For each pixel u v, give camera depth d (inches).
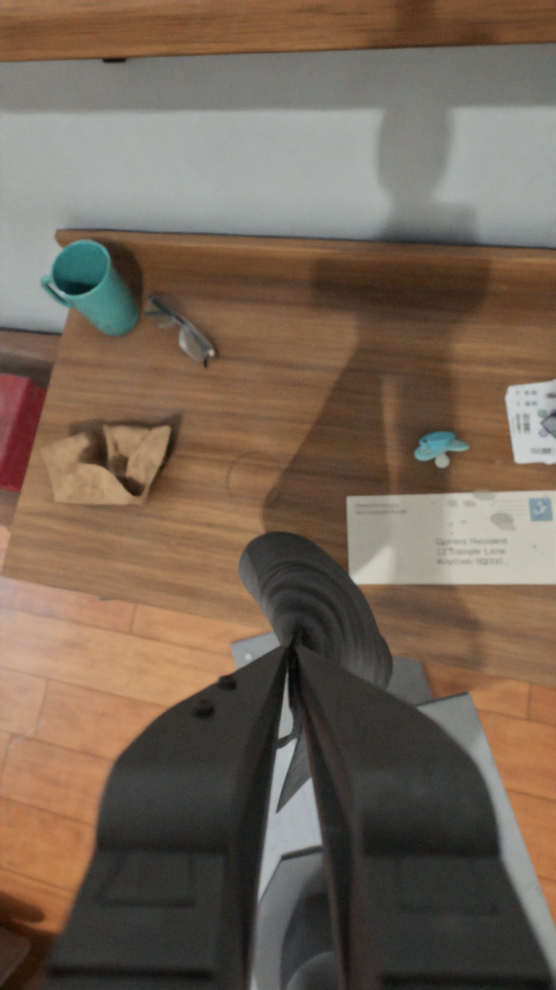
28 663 57.18
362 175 18.02
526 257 19.13
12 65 16.06
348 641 7.63
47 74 16.16
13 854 53.28
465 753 2.59
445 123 15.47
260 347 22.87
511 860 17.75
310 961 15.42
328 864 3.41
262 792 3.80
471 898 2.10
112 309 22.08
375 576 20.02
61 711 55.44
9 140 19.27
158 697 53.94
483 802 2.34
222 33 6.64
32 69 16.08
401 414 21.15
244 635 53.68
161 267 24.02
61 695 55.79
